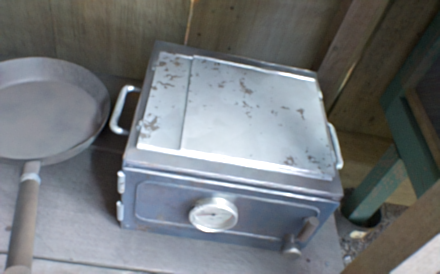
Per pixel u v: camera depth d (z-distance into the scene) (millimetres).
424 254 372
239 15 698
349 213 827
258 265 579
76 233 552
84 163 636
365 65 766
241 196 482
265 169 488
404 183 869
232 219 520
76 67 731
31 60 718
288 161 490
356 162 827
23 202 468
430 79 667
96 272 522
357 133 891
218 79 574
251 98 560
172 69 574
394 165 695
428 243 357
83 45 759
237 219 526
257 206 500
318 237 635
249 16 699
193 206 496
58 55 779
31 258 410
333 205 492
